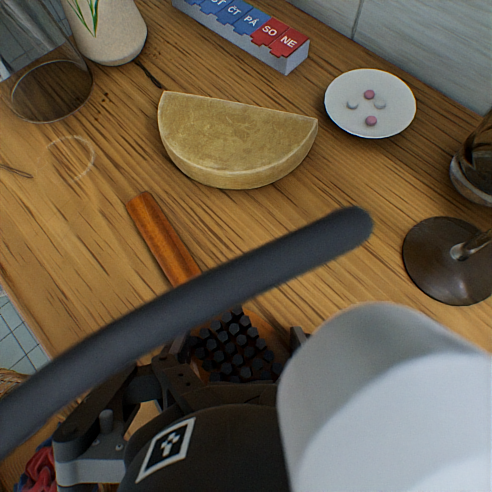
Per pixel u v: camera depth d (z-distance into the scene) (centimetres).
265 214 26.0
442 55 28.1
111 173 28.2
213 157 24.9
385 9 29.0
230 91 31.1
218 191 27.0
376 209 25.7
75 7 27.8
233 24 31.7
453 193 25.9
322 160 27.7
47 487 80.7
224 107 26.4
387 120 28.4
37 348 106.3
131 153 28.9
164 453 7.7
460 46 26.6
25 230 26.5
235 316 21.7
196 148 25.4
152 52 33.6
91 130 30.1
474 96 28.4
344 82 29.6
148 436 11.4
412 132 28.3
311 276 24.0
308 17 34.4
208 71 32.2
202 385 13.4
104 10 28.2
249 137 25.2
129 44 31.2
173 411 12.7
